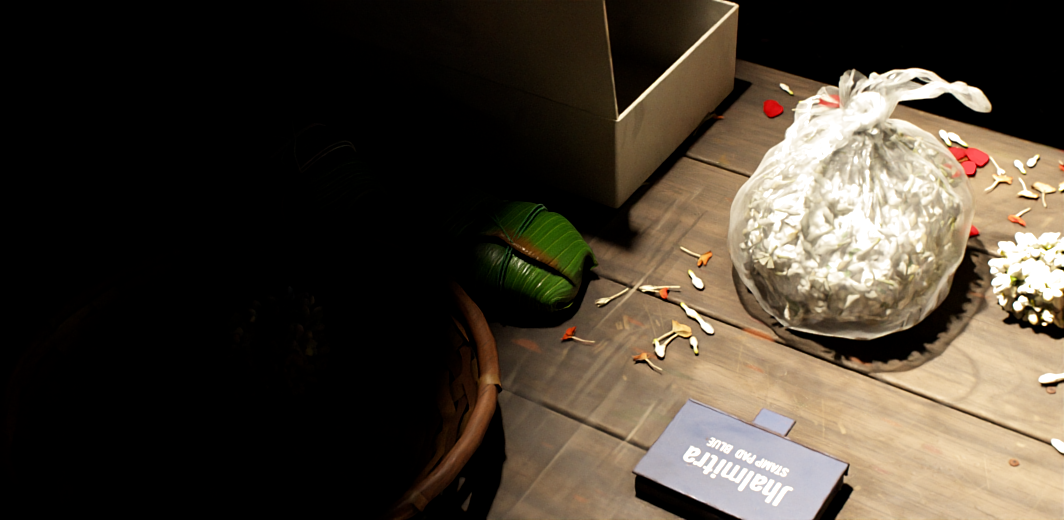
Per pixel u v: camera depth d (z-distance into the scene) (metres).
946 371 1.012
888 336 1.042
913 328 1.047
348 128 1.272
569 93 1.117
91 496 0.948
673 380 1.017
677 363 1.029
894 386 1.008
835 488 0.922
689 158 1.223
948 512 0.916
